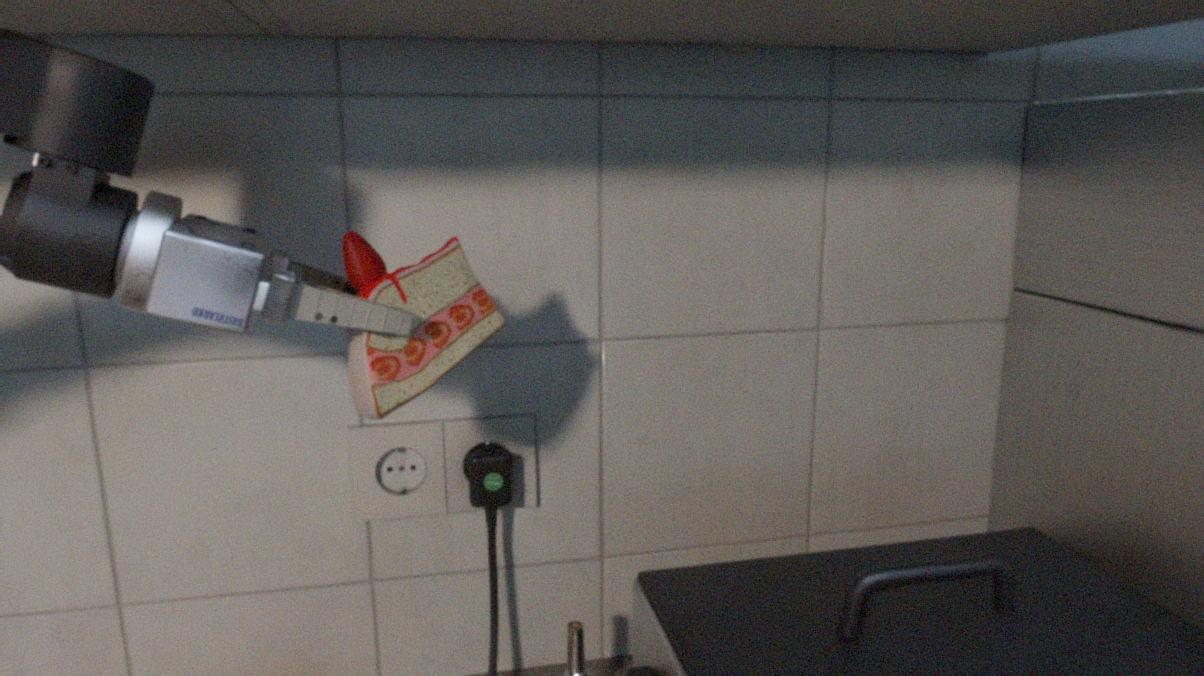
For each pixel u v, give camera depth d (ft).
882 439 2.584
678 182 2.283
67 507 2.123
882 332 2.508
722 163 2.298
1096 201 2.205
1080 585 1.669
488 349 2.269
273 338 2.145
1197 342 1.929
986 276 2.544
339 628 2.342
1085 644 1.467
